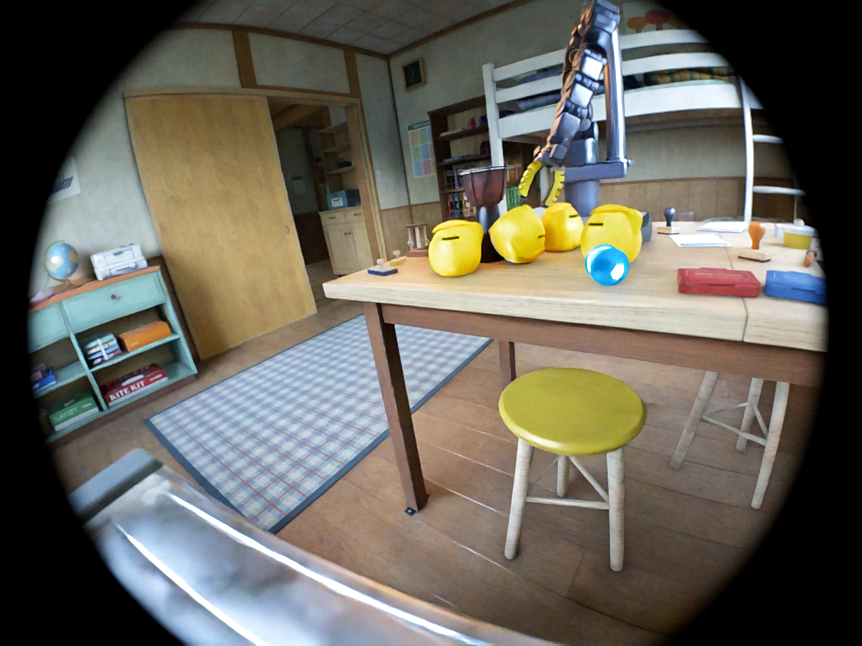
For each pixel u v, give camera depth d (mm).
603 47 589
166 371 2230
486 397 1601
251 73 2533
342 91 3252
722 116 2123
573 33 726
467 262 678
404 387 932
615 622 667
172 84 2111
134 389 1932
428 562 895
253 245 2758
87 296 1654
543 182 3127
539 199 3266
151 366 2154
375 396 1736
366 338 2505
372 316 836
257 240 2779
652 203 2701
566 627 683
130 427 1741
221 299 2609
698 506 894
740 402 1261
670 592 694
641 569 772
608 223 576
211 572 156
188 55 2141
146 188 2096
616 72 845
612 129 907
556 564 833
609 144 931
